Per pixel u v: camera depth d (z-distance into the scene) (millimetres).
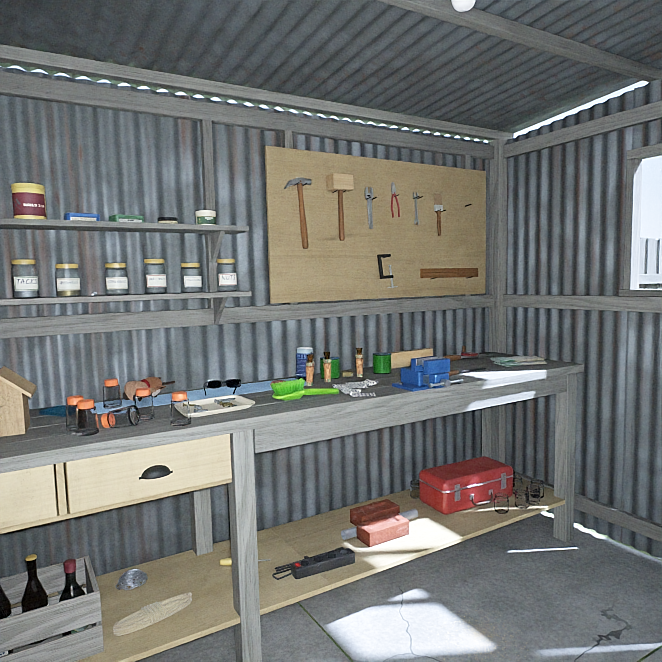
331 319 2640
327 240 2515
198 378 2309
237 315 2336
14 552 2002
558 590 2295
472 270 2978
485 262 3057
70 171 1997
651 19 1966
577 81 2474
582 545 2670
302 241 2394
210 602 1898
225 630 2083
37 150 1948
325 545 2286
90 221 1861
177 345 2256
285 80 2236
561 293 2846
